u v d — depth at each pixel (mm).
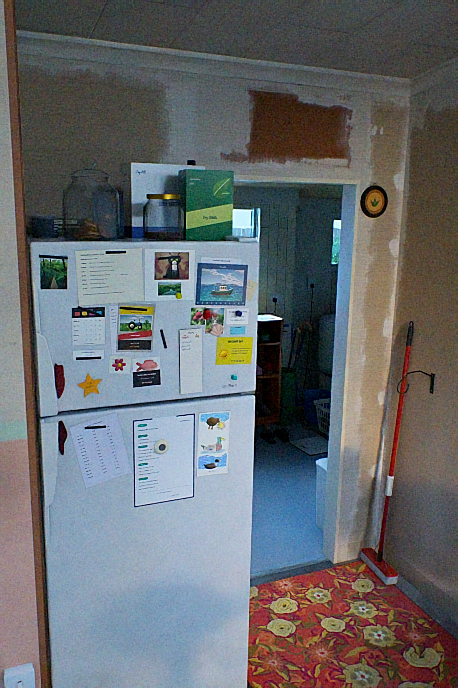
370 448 3208
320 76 2635
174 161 2498
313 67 2591
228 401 2038
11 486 1478
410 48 2407
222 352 1991
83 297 1779
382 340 3095
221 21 2107
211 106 2511
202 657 2209
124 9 1994
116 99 2361
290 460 4620
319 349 5697
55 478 1821
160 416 1952
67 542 1916
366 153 2840
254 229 5181
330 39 2294
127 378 1884
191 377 1961
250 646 2626
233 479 2107
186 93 2461
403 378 2783
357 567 3227
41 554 1544
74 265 1752
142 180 2061
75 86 2295
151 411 1937
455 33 2267
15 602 1542
